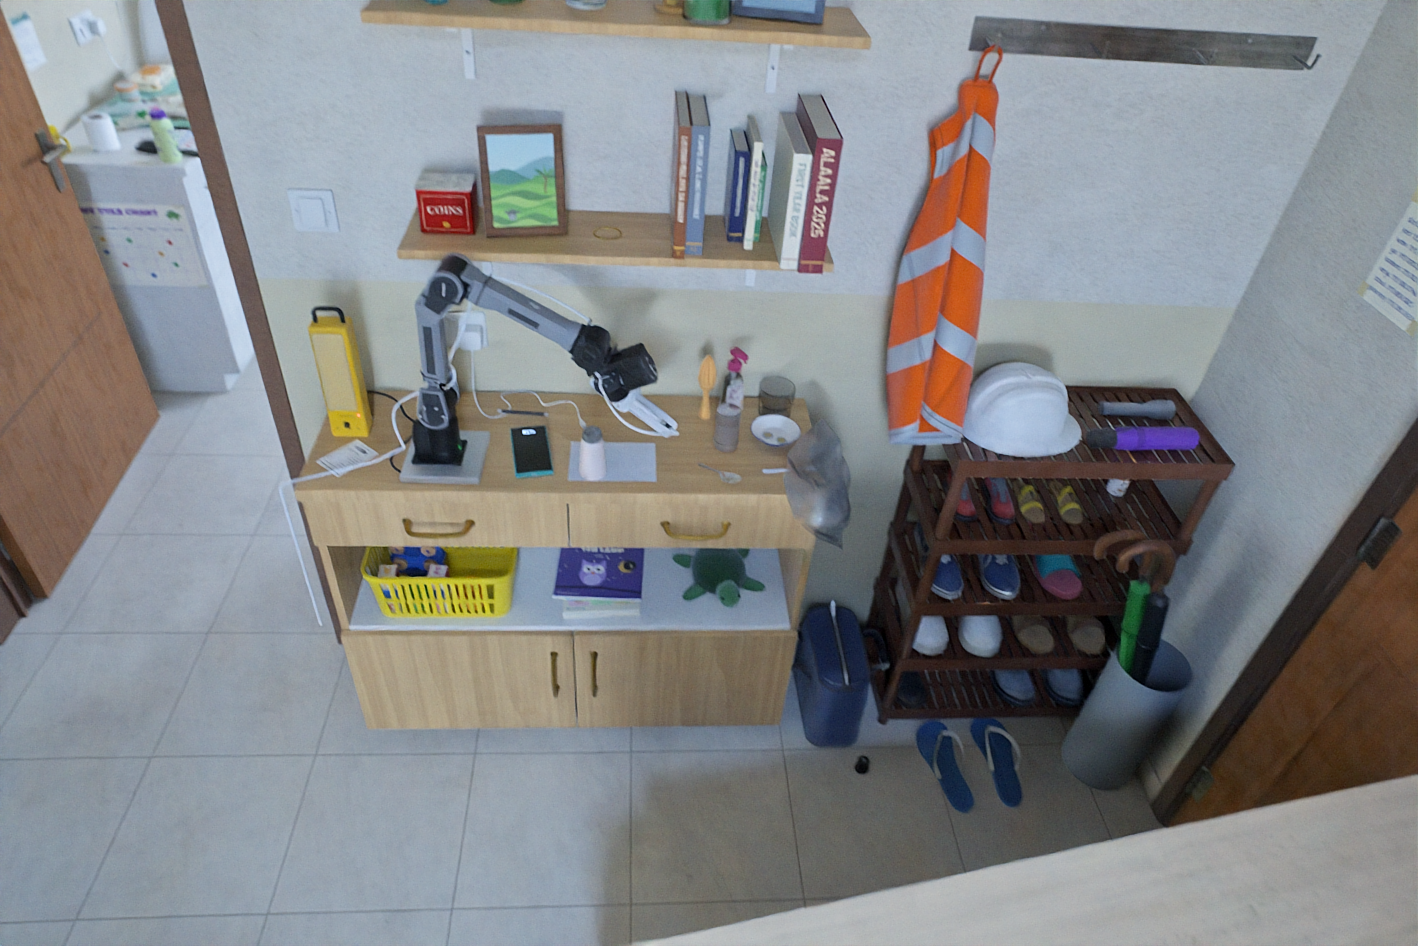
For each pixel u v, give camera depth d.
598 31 1.430
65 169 2.898
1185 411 2.138
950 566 2.242
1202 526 2.180
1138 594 2.000
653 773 2.345
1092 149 1.809
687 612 2.200
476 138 1.722
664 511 1.904
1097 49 1.653
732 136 1.699
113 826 2.137
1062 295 2.018
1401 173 1.627
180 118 3.163
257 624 2.624
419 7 1.426
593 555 2.237
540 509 1.879
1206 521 2.165
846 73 1.688
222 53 1.598
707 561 2.232
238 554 2.828
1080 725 2.364
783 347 2.061
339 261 1.861
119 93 3.254
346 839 2.152
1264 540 1.965
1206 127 1.794
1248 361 2.023
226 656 2.530
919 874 2.182
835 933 1.151
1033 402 1.917
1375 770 1.670
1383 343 1.661
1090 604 2.234
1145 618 2.014
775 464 1.945
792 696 2.560
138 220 3.017
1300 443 1.863
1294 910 1.214
